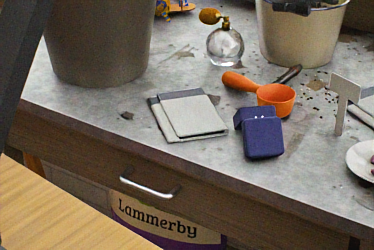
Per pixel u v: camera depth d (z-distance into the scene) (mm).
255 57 1292
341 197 953
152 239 1629
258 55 1298
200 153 1039
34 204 906
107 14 1113
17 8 618
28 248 837
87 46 1141
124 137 1076
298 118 1120
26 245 841
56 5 1101
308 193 961
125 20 1135
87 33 1126
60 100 1162
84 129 1117
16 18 618
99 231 865
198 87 1199
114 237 856
